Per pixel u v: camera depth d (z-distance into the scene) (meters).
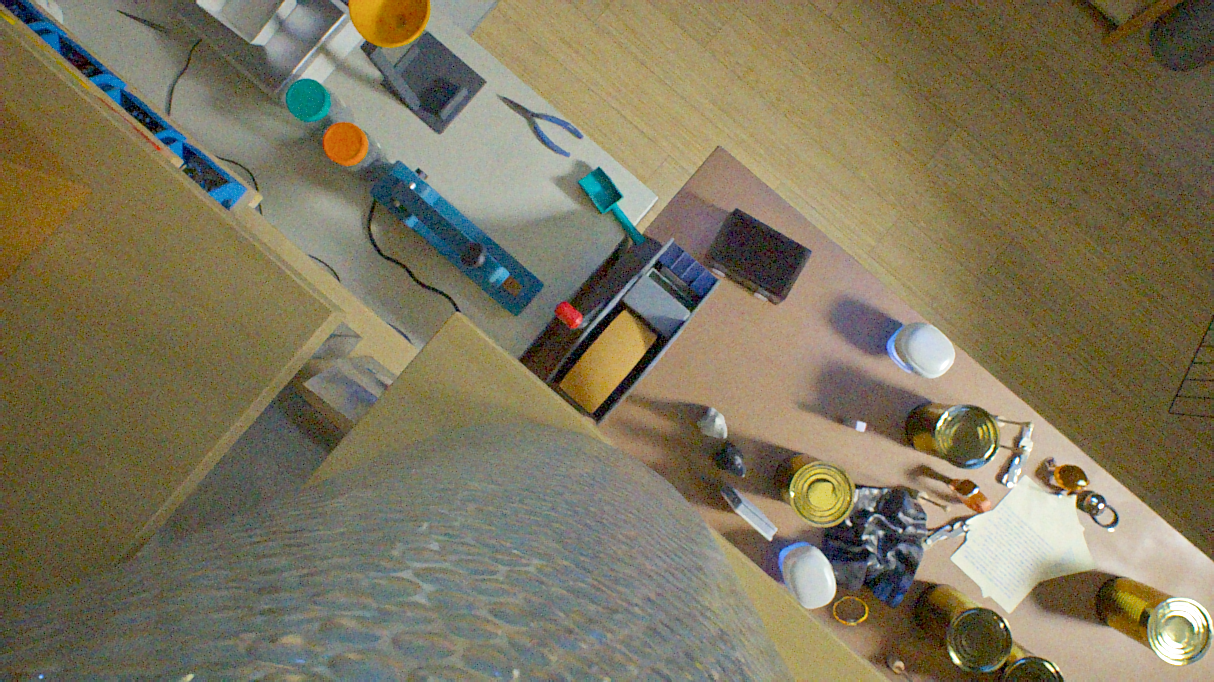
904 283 2.059
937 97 2.082
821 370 1.136
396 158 1.144
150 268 0.344
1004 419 1.109
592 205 1.143
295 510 0.169
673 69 2.079
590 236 1.141
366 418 0.382
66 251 0.344
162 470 0.340
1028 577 1.124
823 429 1.132
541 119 1.141
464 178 1.143
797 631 0.379
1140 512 1.131
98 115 0.347
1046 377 2.052
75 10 1.149
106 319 0.343
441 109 1.141
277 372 0.343
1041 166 2.076
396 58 1.150
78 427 0.341
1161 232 2.072
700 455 1.129
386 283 1.135
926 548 1.117
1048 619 1.123
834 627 1.120
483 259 0.912
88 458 0.340
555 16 2.082
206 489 0.572
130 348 0.342
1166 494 2.041
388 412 0.382
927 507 1.128
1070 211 2.072
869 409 1.134
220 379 0.342
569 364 1.117
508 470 0.231
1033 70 2.088
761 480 1.128
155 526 0.349
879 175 2.071
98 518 0.339
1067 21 2.095
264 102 1.146
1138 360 2.056
